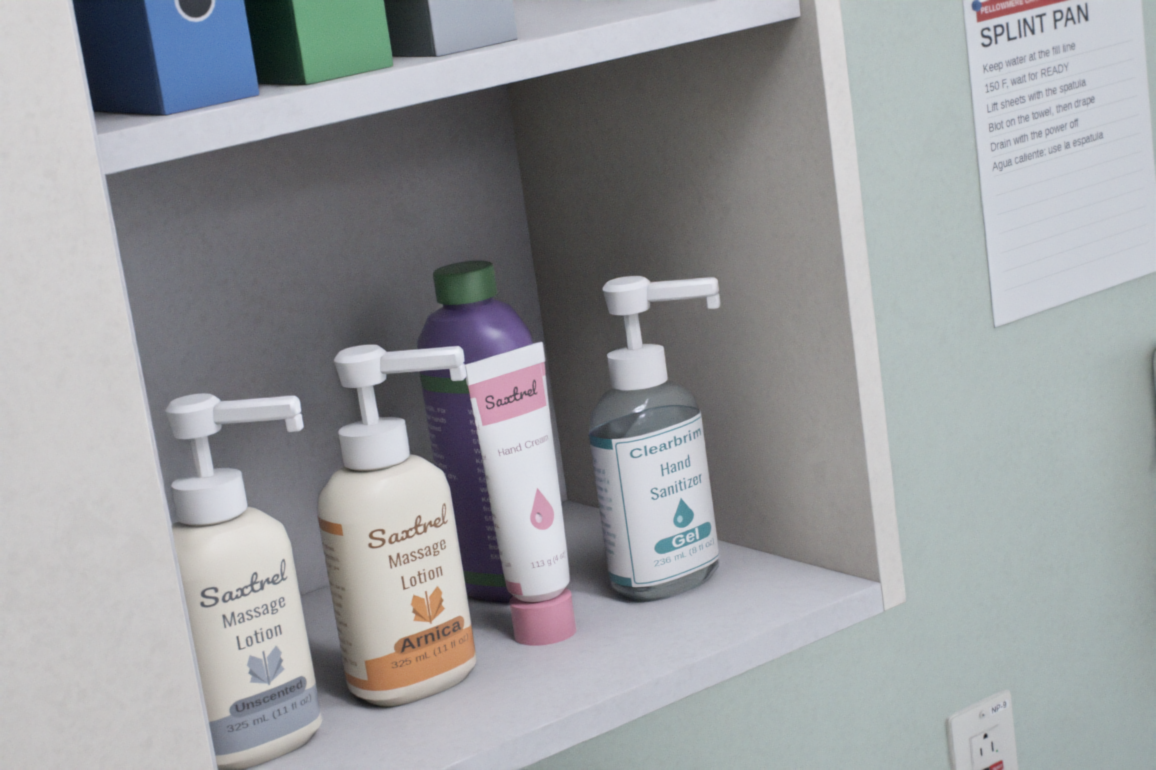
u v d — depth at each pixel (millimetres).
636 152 1403
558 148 1467
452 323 1337
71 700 1006
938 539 1794
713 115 1335
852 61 1684
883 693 1778
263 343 1410
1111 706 1941
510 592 1302
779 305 1331
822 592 1319
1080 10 1819
